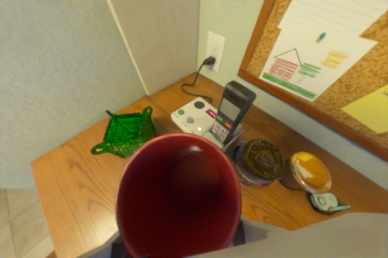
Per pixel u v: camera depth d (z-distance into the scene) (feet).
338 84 0.669
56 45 0.584
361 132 0.727
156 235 0.237
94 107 0.954
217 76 1.377
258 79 1.003
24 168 0.795
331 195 0.754
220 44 1.068
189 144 0.340
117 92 1.035
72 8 0.546
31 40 0.509
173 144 0.318
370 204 0.762
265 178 0.556
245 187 0.784
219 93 1.317
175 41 1.020
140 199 0.275
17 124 0.641
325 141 0.969
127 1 0.612
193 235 0.258
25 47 0.507
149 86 1.126
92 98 0.900
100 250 0.165
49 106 0.716
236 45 0.989
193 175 0.499
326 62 0.645
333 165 0.920
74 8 0.551
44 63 0.589
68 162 0.779
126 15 0.650
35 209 2.365
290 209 0.722
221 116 0.665
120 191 0.216
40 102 0.670
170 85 1.337
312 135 1.021
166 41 0.956
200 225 0.298
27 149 0.749
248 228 0.213
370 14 0.447
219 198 0.376
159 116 1.072
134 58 0.850
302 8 0.575
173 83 1.362
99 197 0.682
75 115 0.874
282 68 0.831
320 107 0.815
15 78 0.538
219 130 0.777
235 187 0.214
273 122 1.136
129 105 1.123
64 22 0.556
